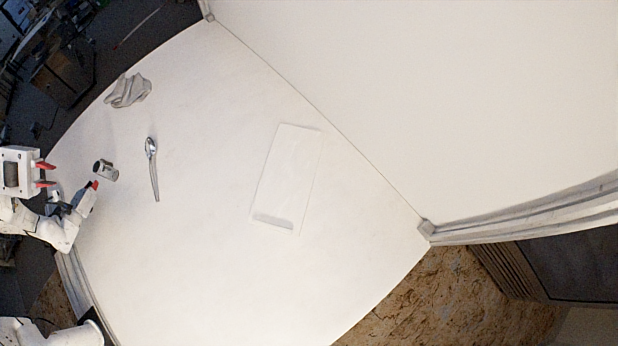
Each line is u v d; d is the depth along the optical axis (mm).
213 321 529
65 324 940
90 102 1710
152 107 751
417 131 433
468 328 1186
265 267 592
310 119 746
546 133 196
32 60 2267
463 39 226
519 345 1085
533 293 870
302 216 631
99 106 756
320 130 734
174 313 524
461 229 478
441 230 565
